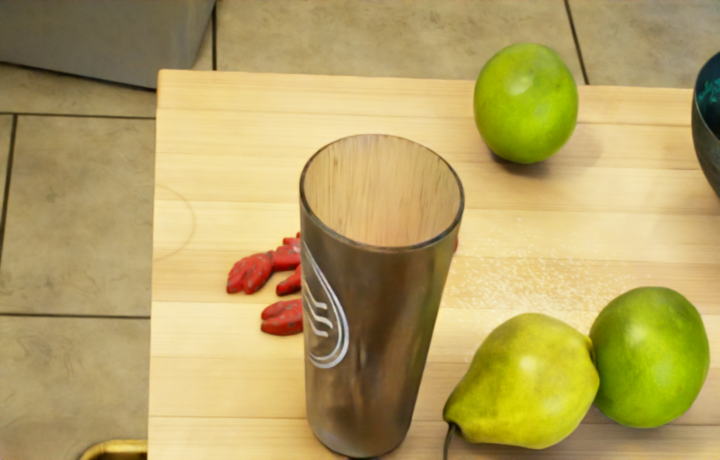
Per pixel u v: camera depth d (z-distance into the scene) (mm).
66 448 2266
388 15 3019
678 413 1024
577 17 3065
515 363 997
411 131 1236
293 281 1105
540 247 1161
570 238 1170
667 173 1229
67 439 2277
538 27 3034
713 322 1125
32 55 2785
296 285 1107
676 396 1011
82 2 2718
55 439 2275
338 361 967
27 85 2792
